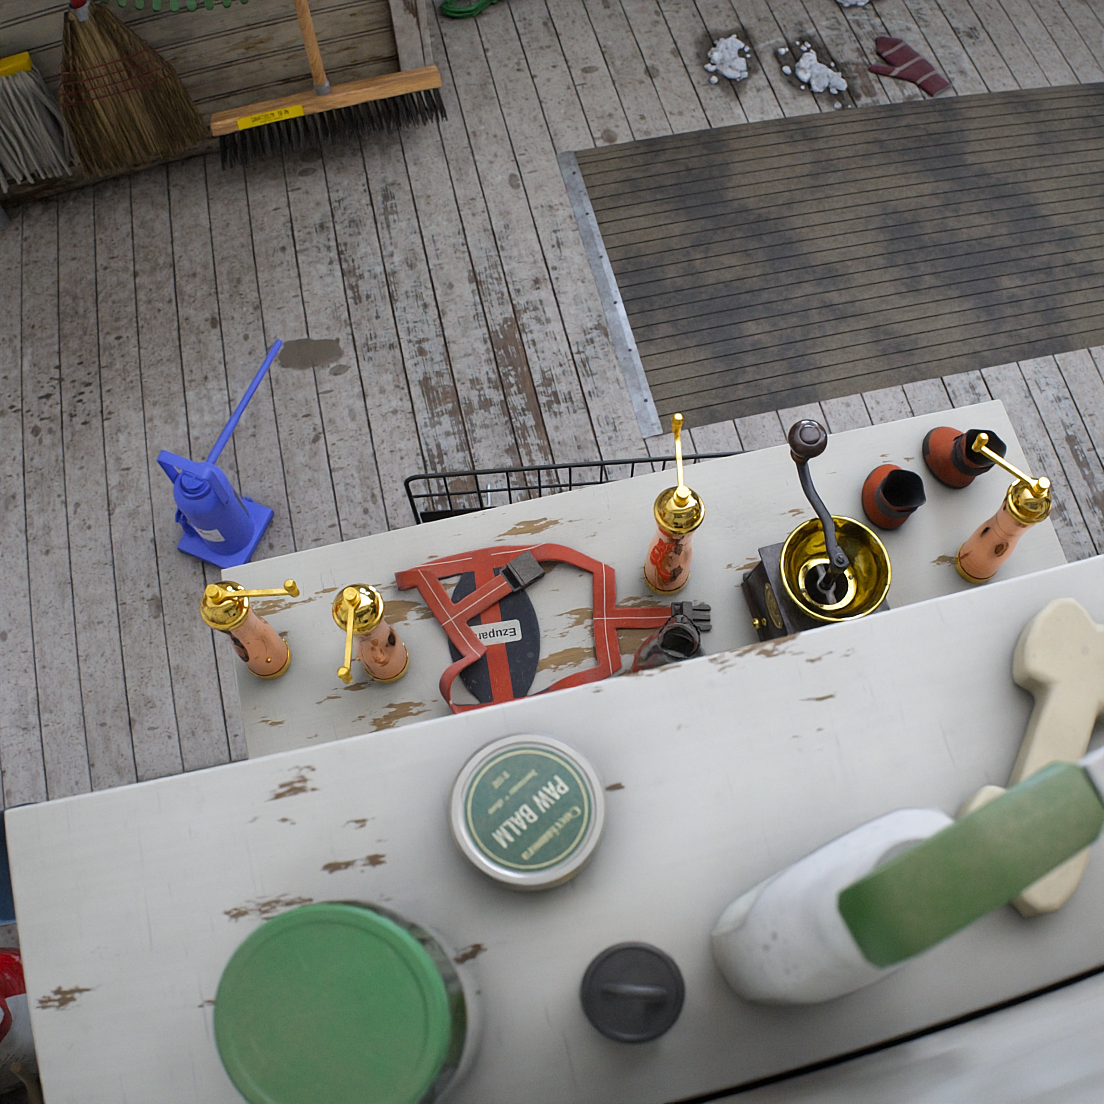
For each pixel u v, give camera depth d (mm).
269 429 2066
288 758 571
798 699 582
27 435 2066
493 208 2247
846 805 561
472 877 549
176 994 526
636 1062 516
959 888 307
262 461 2042
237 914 541
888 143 2316
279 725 1215
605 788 565
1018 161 2307
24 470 2041
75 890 544
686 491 1072
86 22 1749
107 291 2185
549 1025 523
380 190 2267
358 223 2236
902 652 591
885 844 353
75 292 2185
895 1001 525
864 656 590
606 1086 512
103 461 2045
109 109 1946
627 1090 511
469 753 572
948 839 312
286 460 2043
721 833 557
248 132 2113
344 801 563
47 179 2232
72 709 1872
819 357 2118
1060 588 603
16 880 545
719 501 1310
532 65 2396
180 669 1899
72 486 2026
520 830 534
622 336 2131
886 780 566
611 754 572
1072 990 506
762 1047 518
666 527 1101
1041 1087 325
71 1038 516
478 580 1271
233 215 2248
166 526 1996
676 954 535
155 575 1962
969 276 2189
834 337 2134
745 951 429
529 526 1299
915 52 2415
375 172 2285
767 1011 525
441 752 572
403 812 561
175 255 2214
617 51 2412
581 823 535
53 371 2117
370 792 564
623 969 465
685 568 1208
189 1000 525
